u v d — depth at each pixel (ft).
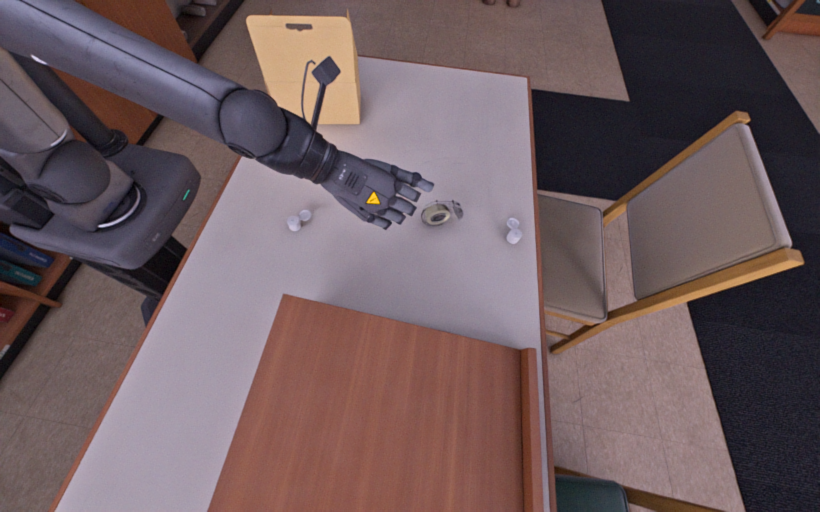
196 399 1.889
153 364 1.972
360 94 3.187
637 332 4.720
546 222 3.663
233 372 1.965
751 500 3.787
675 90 7.433
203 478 1.713
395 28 8.314
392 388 1.737
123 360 4.311
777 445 4.067
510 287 2.290
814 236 5.611
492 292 2.268
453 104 3.203
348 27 2.305
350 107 2.856
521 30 8.461
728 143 2.487
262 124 1.176
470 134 3.009
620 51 8.113
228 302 2.172
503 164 2.844
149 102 1.119
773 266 1.970
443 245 2.435
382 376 1.749
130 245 2.114
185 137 6.267
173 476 1.713
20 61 1.837
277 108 1.235
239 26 8.128
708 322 4.807
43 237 2.091
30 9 0.961
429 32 8.277
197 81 1.108
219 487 1.375
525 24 8.607
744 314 4.885
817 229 5.685
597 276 3.369
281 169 1.299
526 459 1.740
